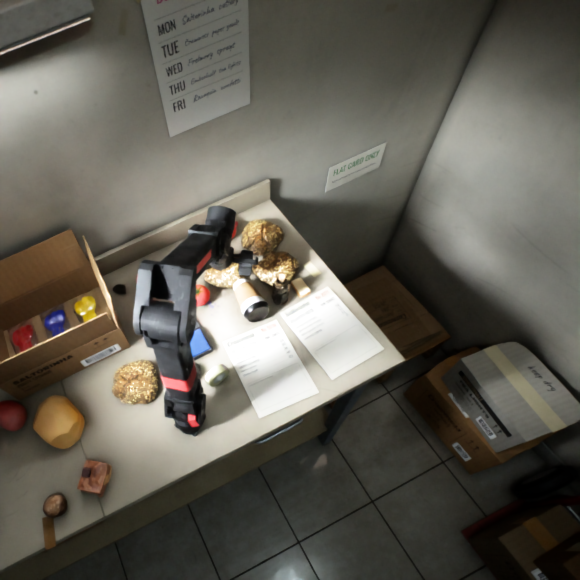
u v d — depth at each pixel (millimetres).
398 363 921
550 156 1071
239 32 812
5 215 910
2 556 844
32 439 961
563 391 1284
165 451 902
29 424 981
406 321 1697
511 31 1030
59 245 1003
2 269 986
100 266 1138
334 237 1592
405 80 1107
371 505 1573
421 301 1819
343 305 1010
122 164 938
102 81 776
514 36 1028
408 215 1650
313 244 1566
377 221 1638
